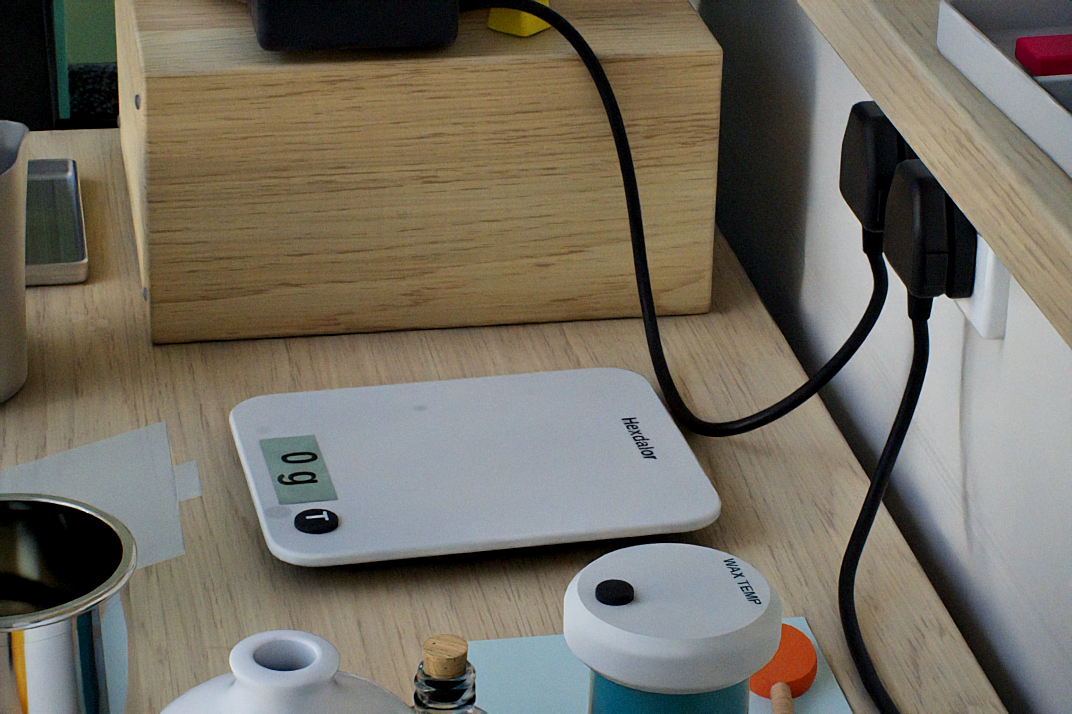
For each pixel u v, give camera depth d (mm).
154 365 1400
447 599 1210
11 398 1365
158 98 1368
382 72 1382
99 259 1509
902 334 1322
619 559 955
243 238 1404
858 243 1382
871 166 1240
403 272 1426
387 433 1302
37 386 1377
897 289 1325
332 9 1362
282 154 1390
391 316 1434
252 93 1375
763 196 1552
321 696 872
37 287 1476
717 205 1655
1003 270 1173
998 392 1197
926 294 1190
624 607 928
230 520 1266
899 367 1329
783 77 1499
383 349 1421
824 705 1141
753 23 1553
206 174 1387
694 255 1450
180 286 1408
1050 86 618
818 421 1363
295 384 1385
